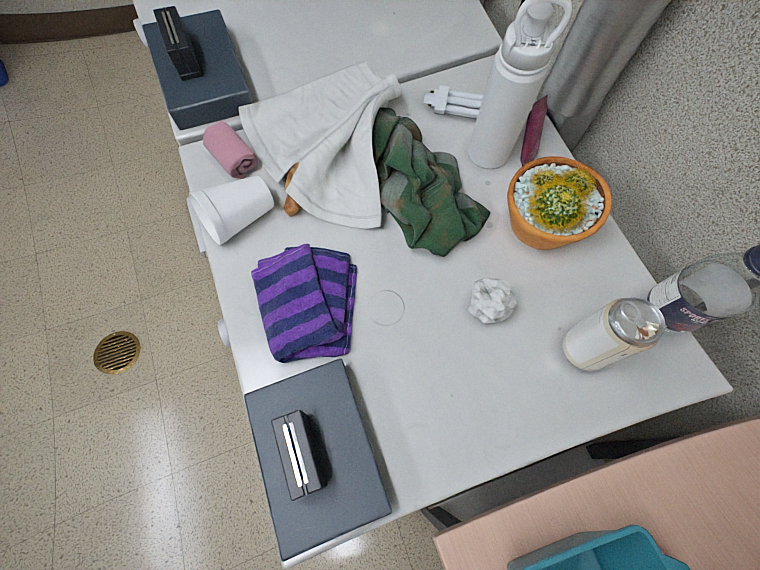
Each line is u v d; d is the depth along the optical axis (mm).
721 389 678
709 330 802
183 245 1780
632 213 871
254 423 610
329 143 763
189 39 830
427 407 665
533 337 703
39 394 1581
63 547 1428
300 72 897
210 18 875
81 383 1591
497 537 625
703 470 659
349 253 755
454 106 831
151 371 1604
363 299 725
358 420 610
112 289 1714
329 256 731
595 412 664
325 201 785
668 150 756
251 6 957
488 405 666
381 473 633
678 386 678
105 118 1996
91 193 1863
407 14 951
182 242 1785
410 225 719
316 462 551
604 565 606
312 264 708
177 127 848
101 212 1832
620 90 808
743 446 671
